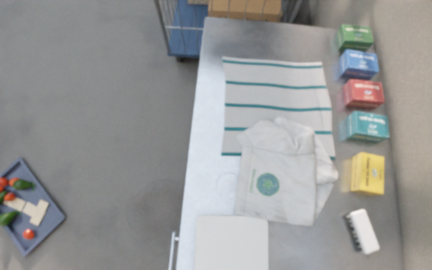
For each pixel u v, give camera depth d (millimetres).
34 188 1416
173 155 1501
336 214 580
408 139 576
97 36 1773
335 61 715
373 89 637
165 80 1659
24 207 1385
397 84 627
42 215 1361
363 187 556
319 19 1221
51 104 1597
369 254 551
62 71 1677
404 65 603
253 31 743
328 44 735
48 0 1891
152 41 1760
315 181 577
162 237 1355
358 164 586
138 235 1355
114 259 1312
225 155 621
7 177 1438
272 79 691
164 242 1347
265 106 664
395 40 640
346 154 627
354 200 590
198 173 607
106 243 1337
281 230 568
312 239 562
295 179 587
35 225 1355
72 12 1848
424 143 524
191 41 1560
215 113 657
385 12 686
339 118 658
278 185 595
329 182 593
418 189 530
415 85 562
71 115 1573
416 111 555
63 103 1600
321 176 593
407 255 539
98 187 1433
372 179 562
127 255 1321
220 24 750
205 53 715
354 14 870
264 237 552
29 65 1692
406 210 560
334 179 592
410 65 581
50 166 1466
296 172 586
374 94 633
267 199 588
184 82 1656
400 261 546
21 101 1602
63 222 1366
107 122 1561
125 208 1399
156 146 1517
